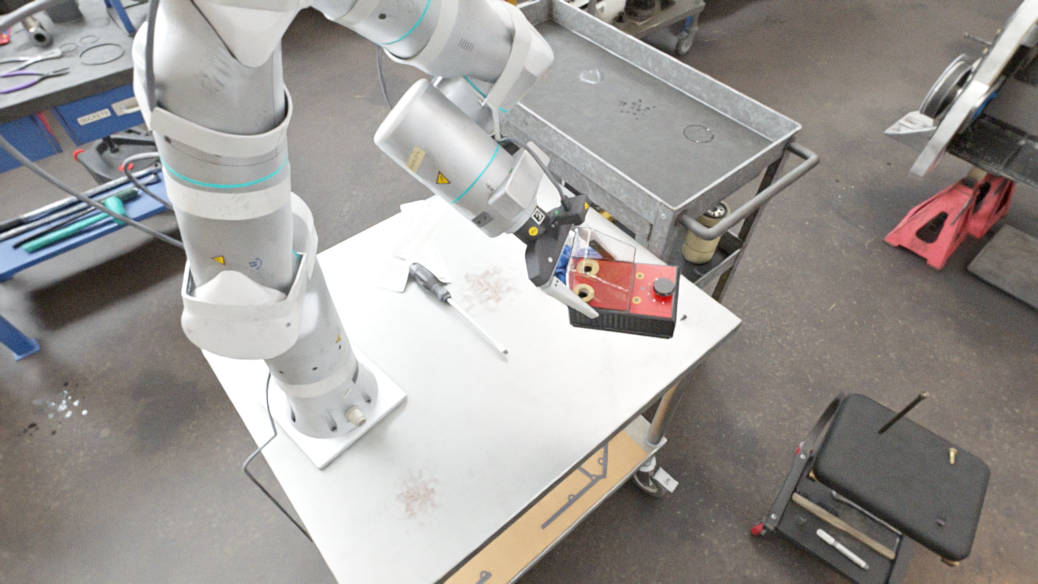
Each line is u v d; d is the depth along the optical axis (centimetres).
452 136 64.6
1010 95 196.7
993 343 214.6
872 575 154.9
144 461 180.8
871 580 154.1
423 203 132.2
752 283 231.8
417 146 64.2
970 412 196.1
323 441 93.4
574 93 157.4
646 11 304.7
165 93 41.7
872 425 147.6
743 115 147.7
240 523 169.2
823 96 320.9
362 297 114.4
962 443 188.8
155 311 218.4
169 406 193.1
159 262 234.4
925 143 230.5
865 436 145.7
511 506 88.5
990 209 243.3
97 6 192.3
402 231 126.4
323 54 342.1
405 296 114.7
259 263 56.6
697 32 366.5
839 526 161.4
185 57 39.9
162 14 39.4
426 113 63.2
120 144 262.7
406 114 62.5
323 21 368.5
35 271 230.3
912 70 340.3
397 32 54.9
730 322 111.7
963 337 216.2
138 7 192.3
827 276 234.9
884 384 202.6
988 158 213.6
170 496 173.9
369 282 116.9
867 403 151.5
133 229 246.2
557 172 148.4
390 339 108.0
